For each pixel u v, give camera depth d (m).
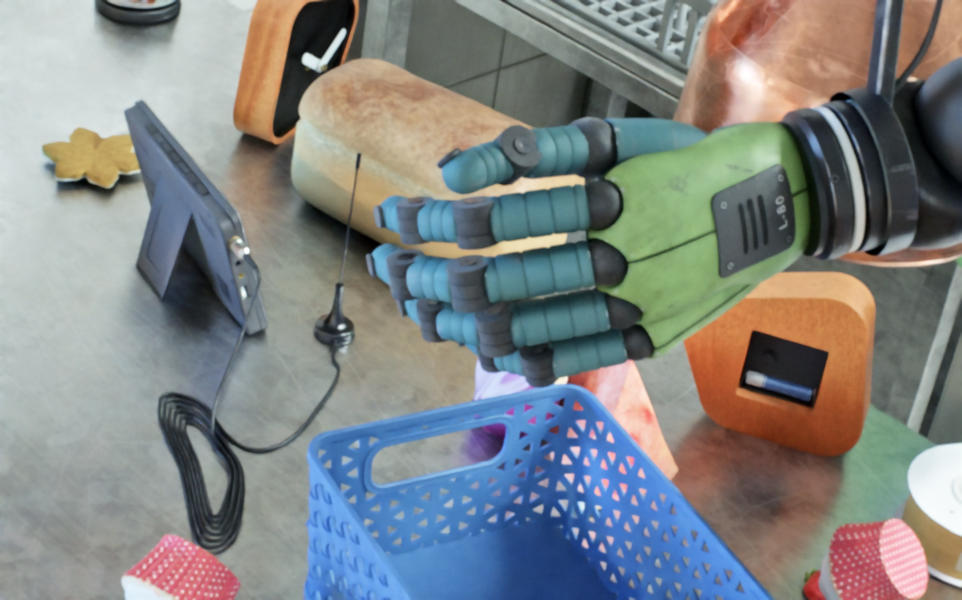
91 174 1.628
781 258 0.766
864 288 1.423
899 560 1.285
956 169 0.767
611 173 0.725
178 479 1.345
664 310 0.739
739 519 1.392
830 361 1.423
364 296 1.559
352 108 1.573
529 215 0.715
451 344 1.521
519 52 2.777
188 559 1.180
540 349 0.749
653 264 0.726
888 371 2.727
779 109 0.943
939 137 0.769
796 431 1.461
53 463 1.340
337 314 1.496
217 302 1.524
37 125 1.708
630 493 1.267
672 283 0.733
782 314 1.416
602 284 0.727
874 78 0.768
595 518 1.306
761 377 1.460
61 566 1.257
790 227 0.760
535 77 2.832
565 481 1.330
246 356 1.472
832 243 0.764
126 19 1.884
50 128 1.707
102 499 1.316
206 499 1.327
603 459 1.293
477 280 0.721
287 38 1.674
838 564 1.289
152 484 1.337
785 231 0.758
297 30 1.695
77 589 1.241
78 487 1.323
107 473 1.339
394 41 2.443
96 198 1.624
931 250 0.965
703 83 0.986
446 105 1.575
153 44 1.860
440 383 1.477
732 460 1.448
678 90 2.091
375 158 1.562
